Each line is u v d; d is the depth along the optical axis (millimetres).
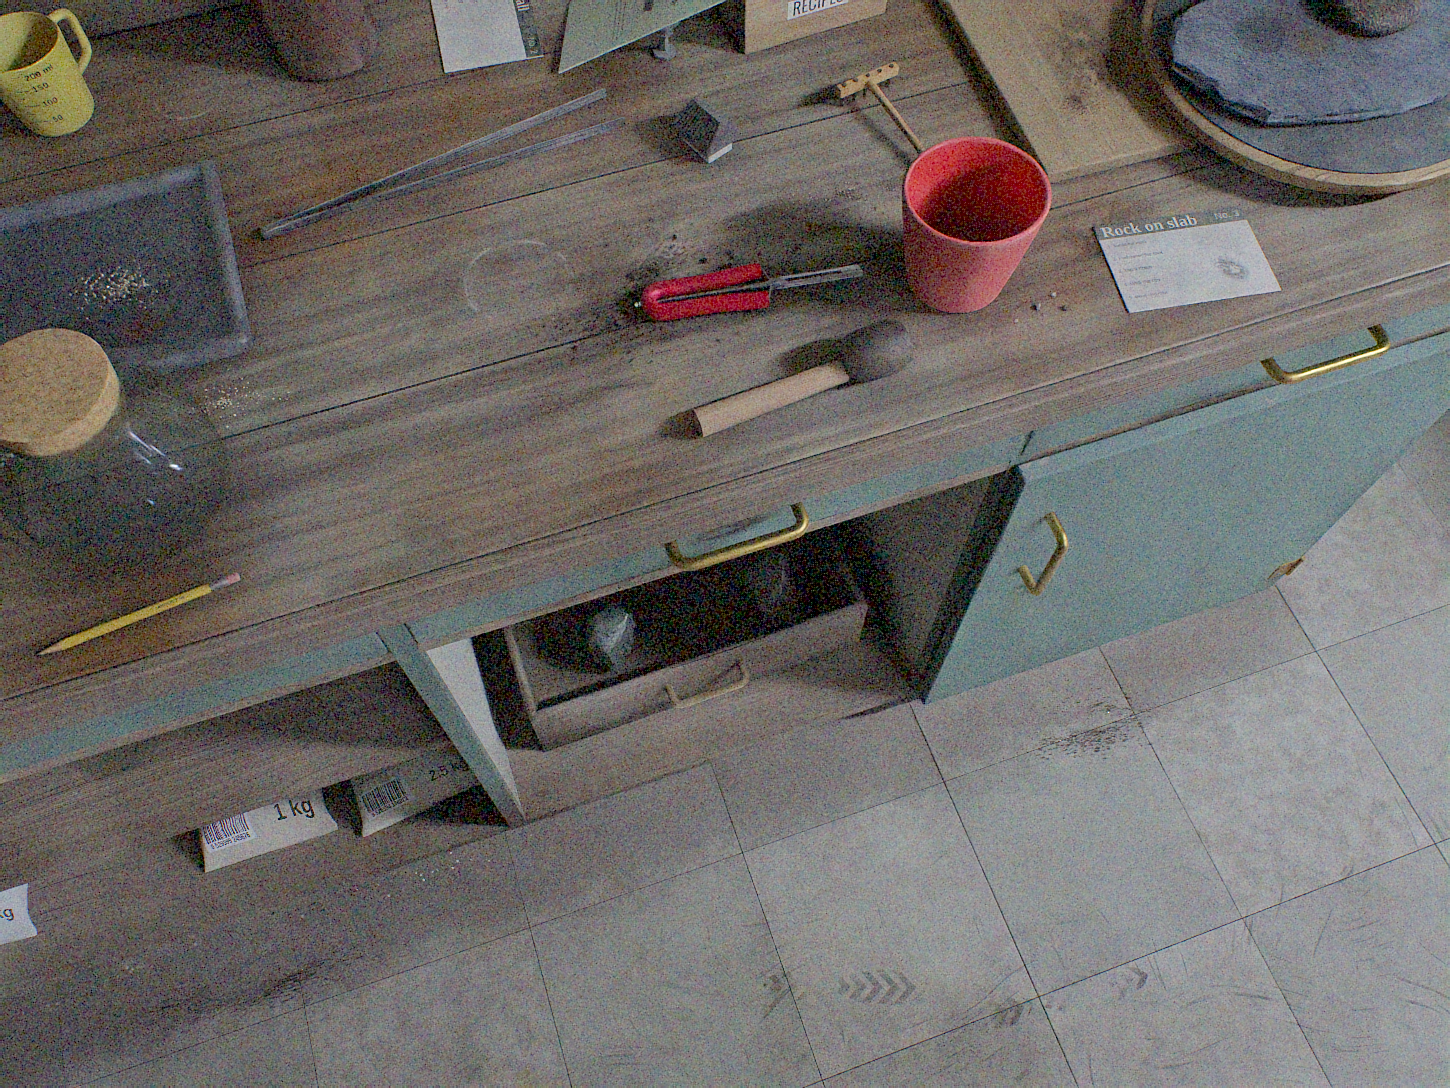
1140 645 1763
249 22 1072
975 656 1496
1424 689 1731
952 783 1667
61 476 855
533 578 854
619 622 1550
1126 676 1740
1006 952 1564
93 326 911
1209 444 1140
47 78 956
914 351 905
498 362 900
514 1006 1533
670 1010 1531
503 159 988
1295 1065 1501
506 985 1545
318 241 955
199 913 1480
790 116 1018
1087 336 911
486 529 835
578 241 954
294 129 1011
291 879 1499
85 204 962
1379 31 977
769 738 1584
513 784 1528
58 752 937
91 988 1544
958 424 876
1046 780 1669
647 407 881
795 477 857
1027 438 1041
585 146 1002
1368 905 1591
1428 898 1595
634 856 1621
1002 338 910
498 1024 1524
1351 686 1733
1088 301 926
